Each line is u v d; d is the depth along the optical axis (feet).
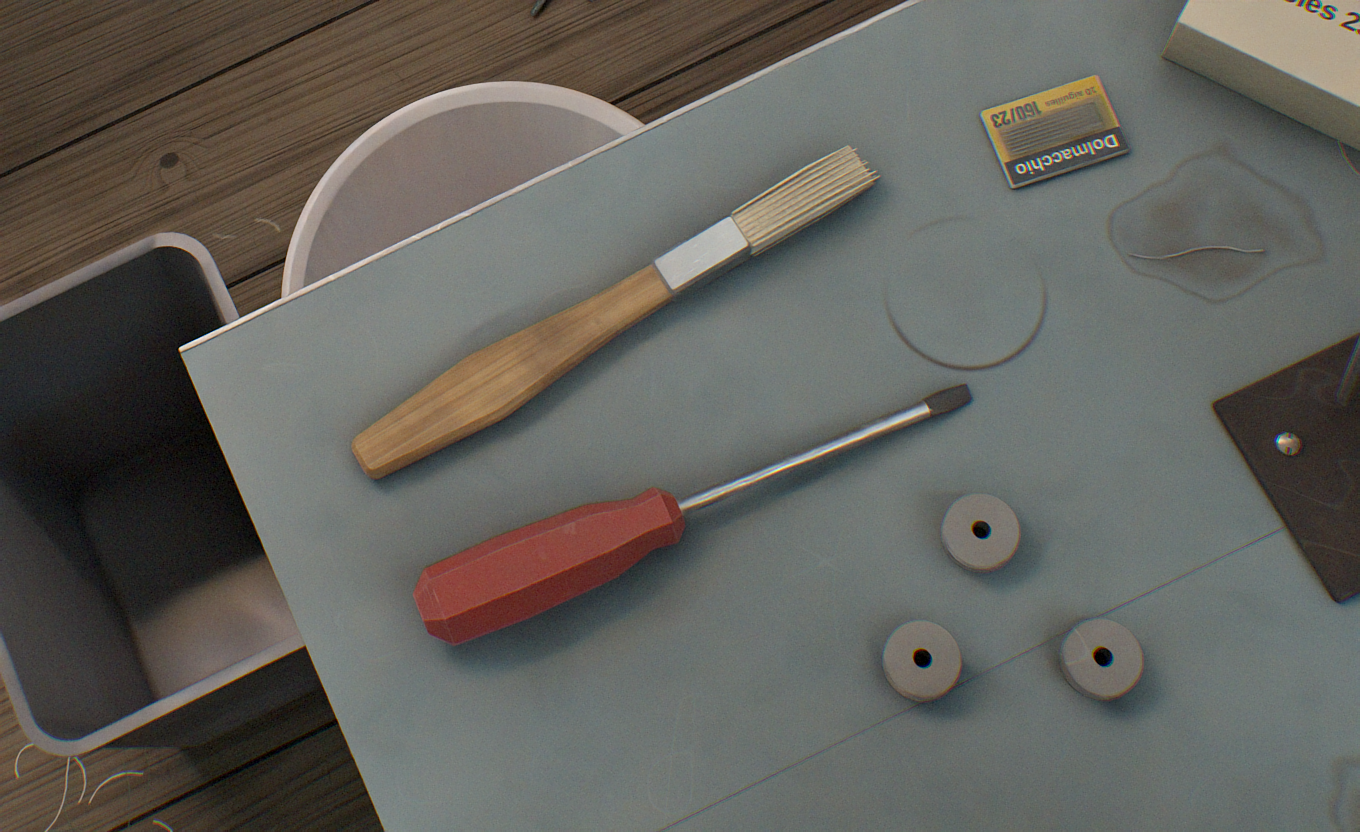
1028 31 3.069
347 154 5.066
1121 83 3.029
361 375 3.013
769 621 2.844
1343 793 2.704
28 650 4.798
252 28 6.161
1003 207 2.990
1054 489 2.860
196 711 4.899
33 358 5.114
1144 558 2.819
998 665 2.796
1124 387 2.893
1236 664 2.766
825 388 2.936
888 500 2.878
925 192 3.009
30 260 6.005
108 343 5.205
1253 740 2.735
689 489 2.911
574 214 3.055
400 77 6.062
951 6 3.094
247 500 2.973
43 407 5.335
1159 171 2.983
